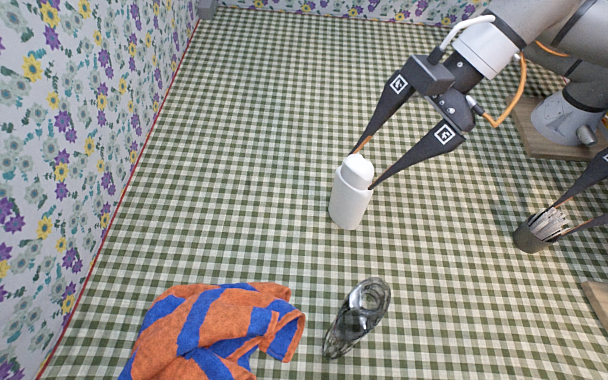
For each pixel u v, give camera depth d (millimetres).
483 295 560
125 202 618
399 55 930
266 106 785
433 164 716
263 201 637
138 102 661
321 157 708
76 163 492
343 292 549
